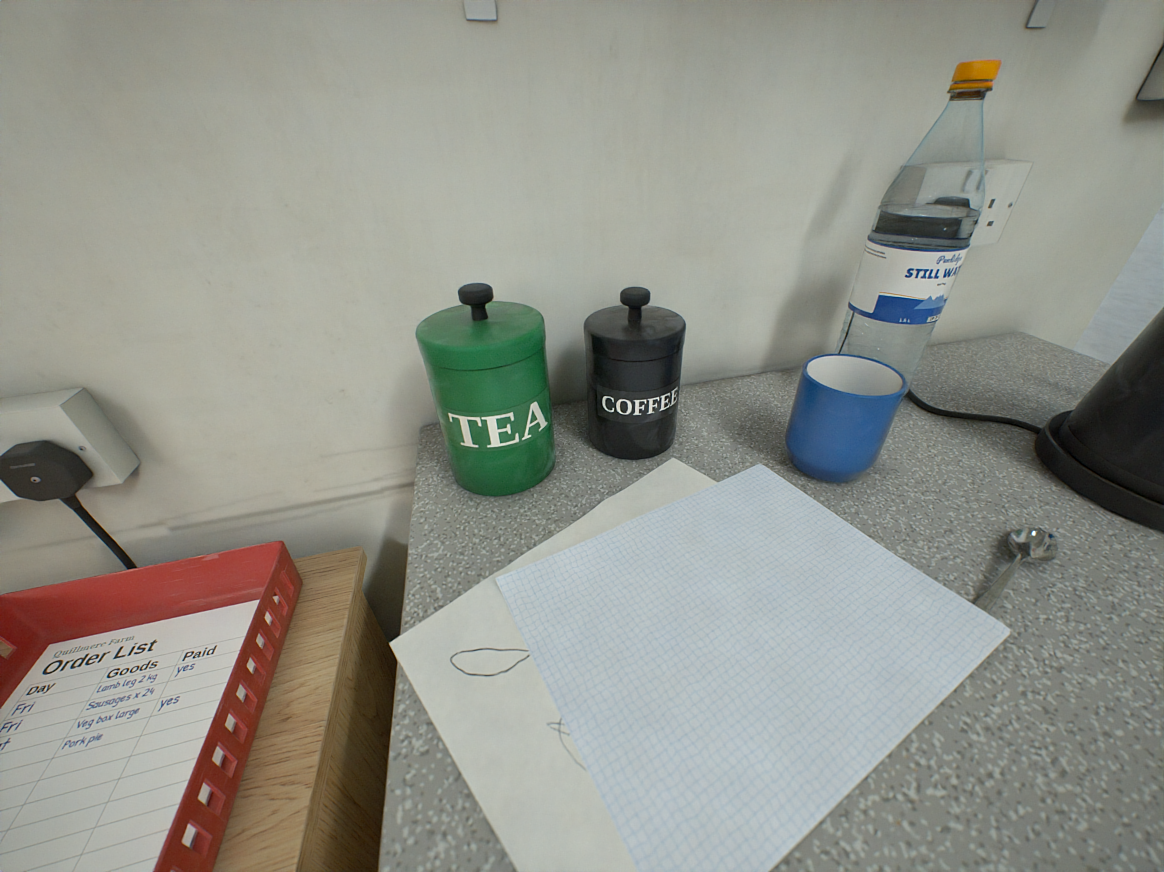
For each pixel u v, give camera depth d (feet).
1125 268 5.821
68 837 1.093
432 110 1.245
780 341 1.976
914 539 1.217
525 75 1.255
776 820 0.737
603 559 1.181
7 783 1.187
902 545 1.201
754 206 1.622
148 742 1.258
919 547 1.194
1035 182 1.871
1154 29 1.647
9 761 1.228
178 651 1.476
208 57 1.083
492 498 1.391
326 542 1.935
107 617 1.578
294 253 1.342
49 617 1.522
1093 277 2.259
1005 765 0.795
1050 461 1.424
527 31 1.206
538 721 0.870
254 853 1.078
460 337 1.149
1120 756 0.802
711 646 0.980
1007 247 2.017
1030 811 0.743
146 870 1.040
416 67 1.189
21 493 1.332
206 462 1.614
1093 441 1.331
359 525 1.931
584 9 1.212
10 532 1.570
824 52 1.414
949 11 1.442
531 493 1.405
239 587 1.654
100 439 1.412
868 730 0.842
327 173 1.260
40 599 1.482
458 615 1.061
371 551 2.024
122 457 1.482
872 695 0.892
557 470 1.494
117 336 1.341
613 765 0.805
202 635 1.520
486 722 0.871
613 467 1.499
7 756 1.238
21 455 1.278
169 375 1.432
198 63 1.085
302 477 1.742
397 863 0.710
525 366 1.204
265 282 1.363
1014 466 1.453
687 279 1.707
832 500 1.347
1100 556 1.156
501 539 1.254
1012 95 1.644
